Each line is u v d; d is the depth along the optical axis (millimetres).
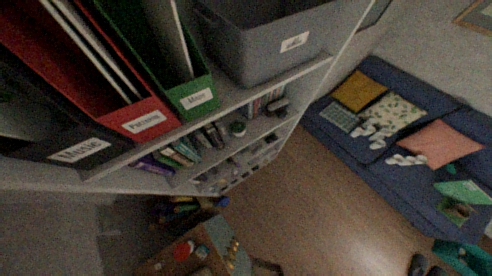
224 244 999
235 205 1608
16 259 463
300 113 818
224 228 1243
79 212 712
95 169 294
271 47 328
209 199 1626
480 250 1328
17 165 211
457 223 1202
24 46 187
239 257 1099
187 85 268
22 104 232
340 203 1641
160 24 265
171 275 744
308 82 642
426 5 1163
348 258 1411
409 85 1400
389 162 1409
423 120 1471
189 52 306
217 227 1103
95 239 698
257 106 702
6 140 203
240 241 1455
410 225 1555
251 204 1616
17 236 495
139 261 821
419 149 1411
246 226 1517
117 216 883
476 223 1206
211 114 364
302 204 1628
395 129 1507
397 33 1377
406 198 1384
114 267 692
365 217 1581
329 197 1669
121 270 710
